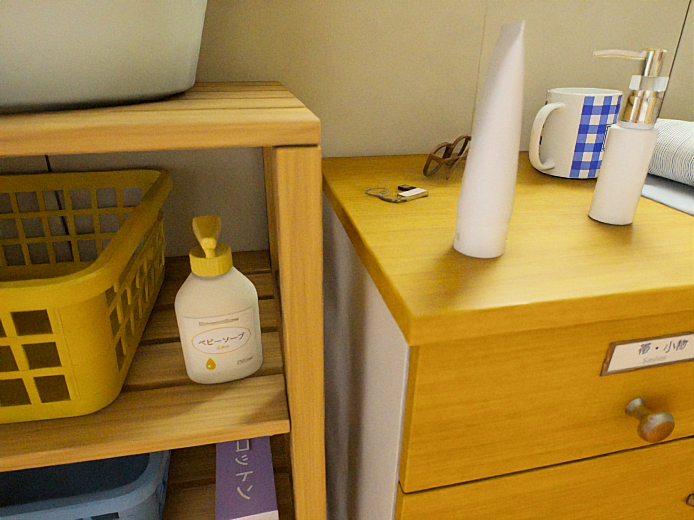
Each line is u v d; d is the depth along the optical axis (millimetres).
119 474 555
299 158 268
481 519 376
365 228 376
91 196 546
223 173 607
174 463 576
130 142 247
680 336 325
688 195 466
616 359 321
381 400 377
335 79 584
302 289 308
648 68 343
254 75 562
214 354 378
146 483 399
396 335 319
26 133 234
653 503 428
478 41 599
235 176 612
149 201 436
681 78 684
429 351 281
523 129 668
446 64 604
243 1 524
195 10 340
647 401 352
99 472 557
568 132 506
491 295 276
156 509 455
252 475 478
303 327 321
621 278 298
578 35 623
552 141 524
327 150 622
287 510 519
